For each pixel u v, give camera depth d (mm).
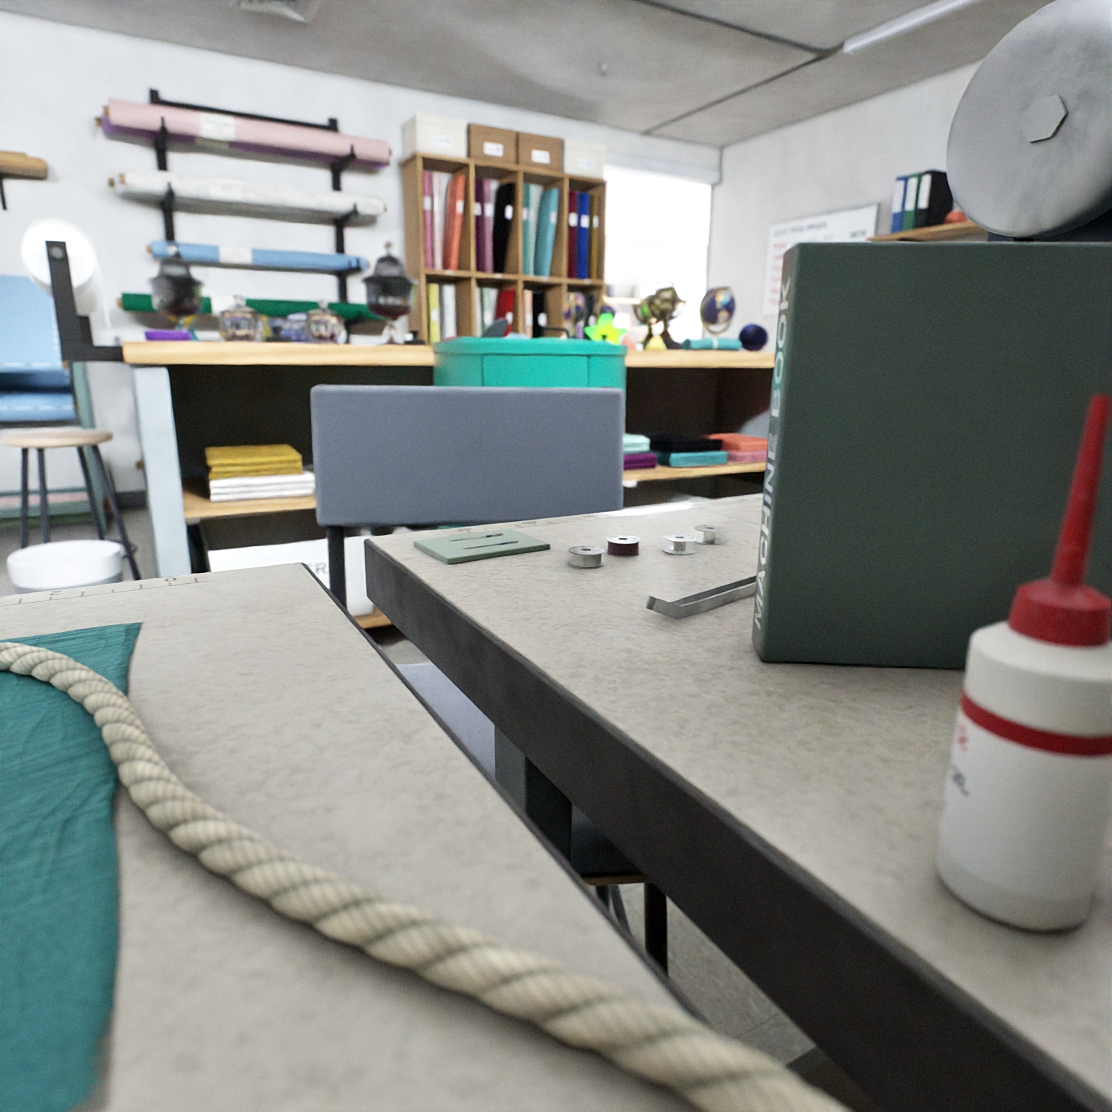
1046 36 338
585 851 639
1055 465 267
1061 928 156
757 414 3206
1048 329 256
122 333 4103
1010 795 152
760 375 3165
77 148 3829
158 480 1836
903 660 290
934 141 4273
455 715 839
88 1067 124
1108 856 182
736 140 5530
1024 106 353
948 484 272
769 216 5394
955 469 270
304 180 4373
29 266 1730
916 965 150
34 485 4062
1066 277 252
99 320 4038
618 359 1659
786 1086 112
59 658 262
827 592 285
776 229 5336
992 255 252
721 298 2956
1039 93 347
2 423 3932
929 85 4261
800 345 263
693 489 3325
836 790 208
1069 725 144
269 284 4406
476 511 924
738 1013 1034
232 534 2416
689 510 589
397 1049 129
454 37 3799
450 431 907
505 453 917
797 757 225
